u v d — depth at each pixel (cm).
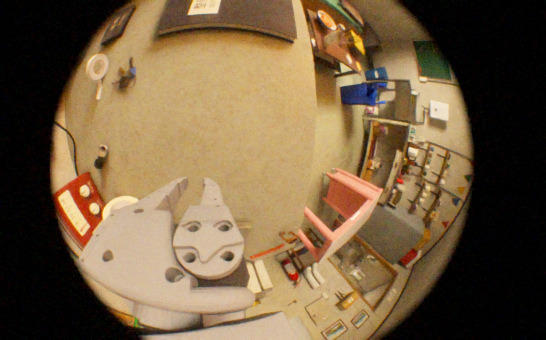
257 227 27.3
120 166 11.2
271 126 19.6
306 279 111.0
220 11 7.2
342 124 124.1
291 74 17.2
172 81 11.4
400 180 88.2
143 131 11.9
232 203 22.1
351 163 162.6
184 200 18.3
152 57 7.9
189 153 16.3
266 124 19.1
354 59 58.3
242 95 16.1
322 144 121.3
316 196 151.1
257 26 10.4
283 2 8.2
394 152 116.7
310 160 25.5
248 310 65.2
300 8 10.4
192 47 10.1
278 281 105.1
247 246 29.3
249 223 24.8
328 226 221.5
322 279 96.7
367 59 104.0
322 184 146.5
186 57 10.6
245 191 22.2
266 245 32.3
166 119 13.1
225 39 11.3
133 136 11.3
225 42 11.6
